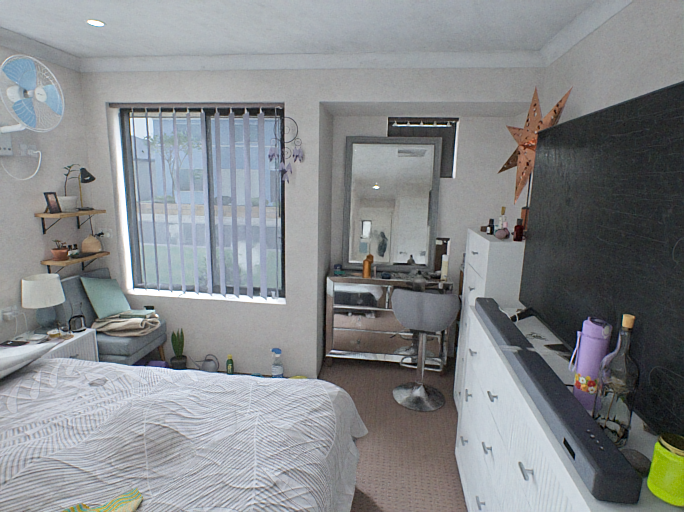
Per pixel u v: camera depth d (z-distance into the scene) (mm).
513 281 2004
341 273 3257
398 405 2770
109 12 1992
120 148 3084
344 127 3310
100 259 3151
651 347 940
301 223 2880
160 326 3055
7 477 1170
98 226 3098
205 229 3085
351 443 1773
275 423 1568
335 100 2685
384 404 2779
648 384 943
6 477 1170
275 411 1657
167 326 3188
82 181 2828
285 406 1687
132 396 1734
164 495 1197
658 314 921
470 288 2321
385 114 3161
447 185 3291
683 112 869
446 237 3375
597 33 1845
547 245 1605
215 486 1244
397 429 2501
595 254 1222
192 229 3092
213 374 1966
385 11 1911
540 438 1023
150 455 1338
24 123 2240
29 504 1121
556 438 957
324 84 2674
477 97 2566
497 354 1462
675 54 1310
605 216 1175
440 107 2803
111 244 3113
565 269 1429
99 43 2471
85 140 2963
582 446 847
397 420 2596
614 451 830
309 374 3105
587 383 1091
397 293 2623
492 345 1539
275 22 2080
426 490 2009
